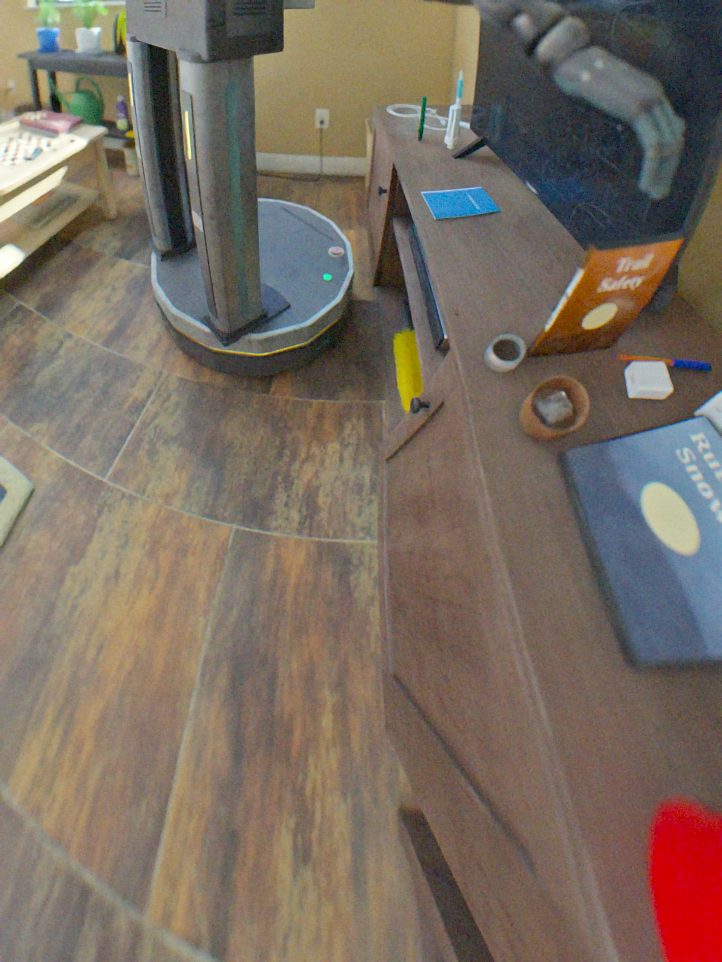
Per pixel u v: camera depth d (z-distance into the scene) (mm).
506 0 270
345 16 1680
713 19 136
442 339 376
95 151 1233
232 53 484
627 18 289
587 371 129
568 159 399
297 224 993
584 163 356
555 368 160
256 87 1806
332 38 1705
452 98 1598
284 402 506
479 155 768
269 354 563
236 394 529
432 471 135
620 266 157
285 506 192
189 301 650
